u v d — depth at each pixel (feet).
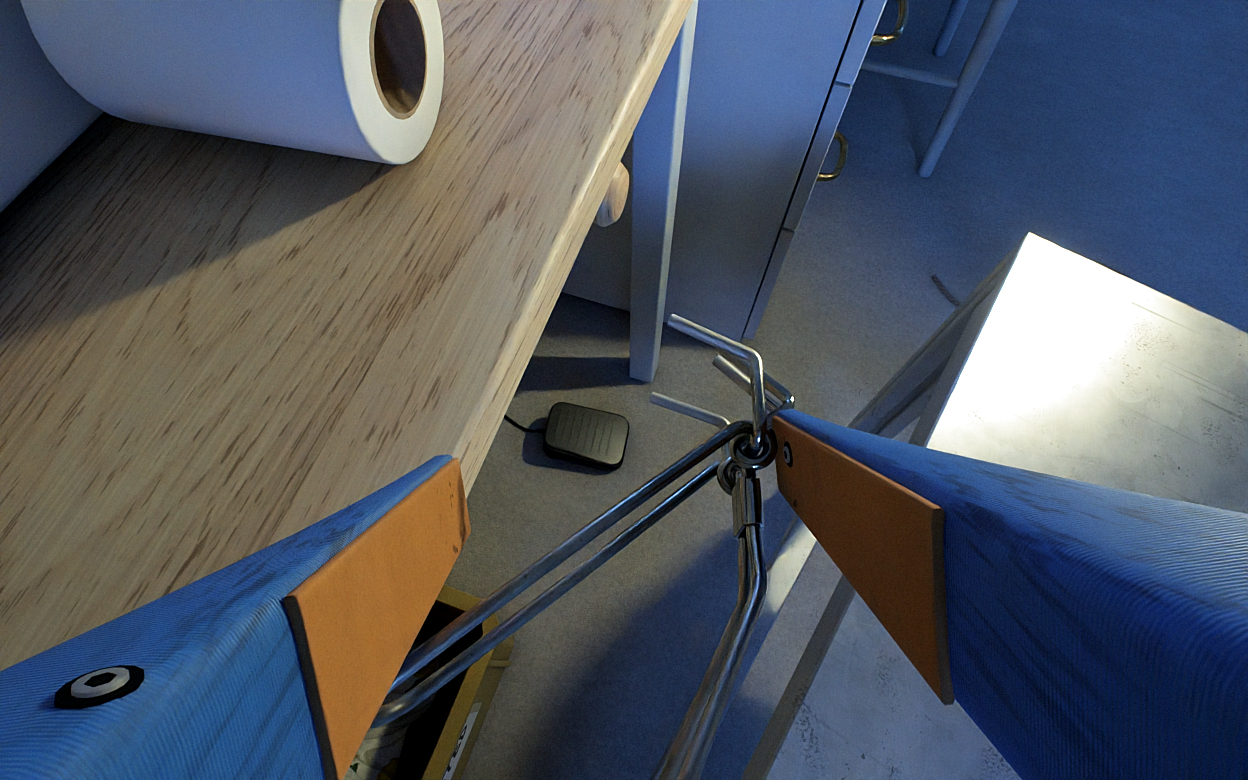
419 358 0.663
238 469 0.610
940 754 1.032
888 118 4.222
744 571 0.343
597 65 0.858
